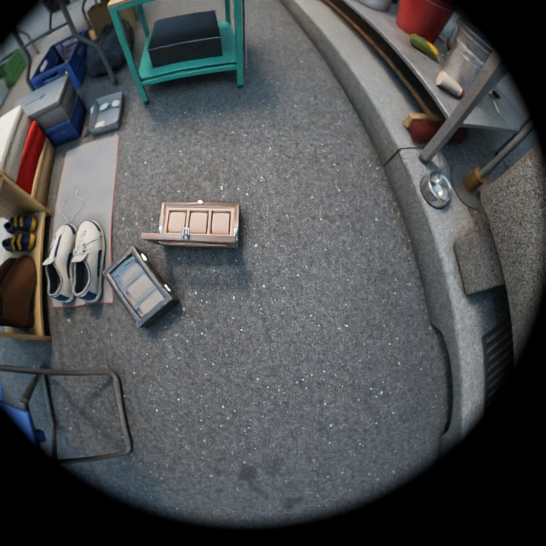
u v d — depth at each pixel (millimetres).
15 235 794
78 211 885
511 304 401
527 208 346
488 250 528
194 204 826
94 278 739
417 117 798
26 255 739
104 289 786
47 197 909
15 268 657
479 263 568
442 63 741
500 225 445
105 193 909
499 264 483
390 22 840
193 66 946
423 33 746
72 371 568
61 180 937
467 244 620
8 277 613
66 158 978
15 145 689
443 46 812
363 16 850
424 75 688
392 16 876
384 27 809
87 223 806
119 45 1094
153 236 664
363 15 847
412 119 803
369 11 869
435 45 802
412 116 798
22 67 1341
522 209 363
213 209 826
